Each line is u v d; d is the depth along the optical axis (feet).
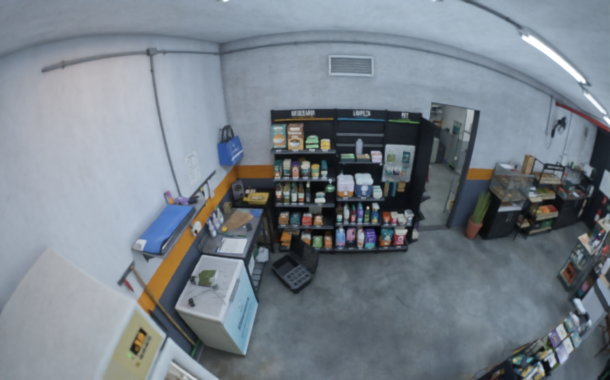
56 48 1.202
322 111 8.354
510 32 2.558
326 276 9.094
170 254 5.139
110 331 0.836
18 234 0.850
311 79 8.017
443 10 3.056
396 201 10.165
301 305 7.857
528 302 5.372
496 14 2.043
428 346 5.626
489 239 9.600
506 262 7.843
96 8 1.262
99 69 2.405
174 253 5.333
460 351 5.031
